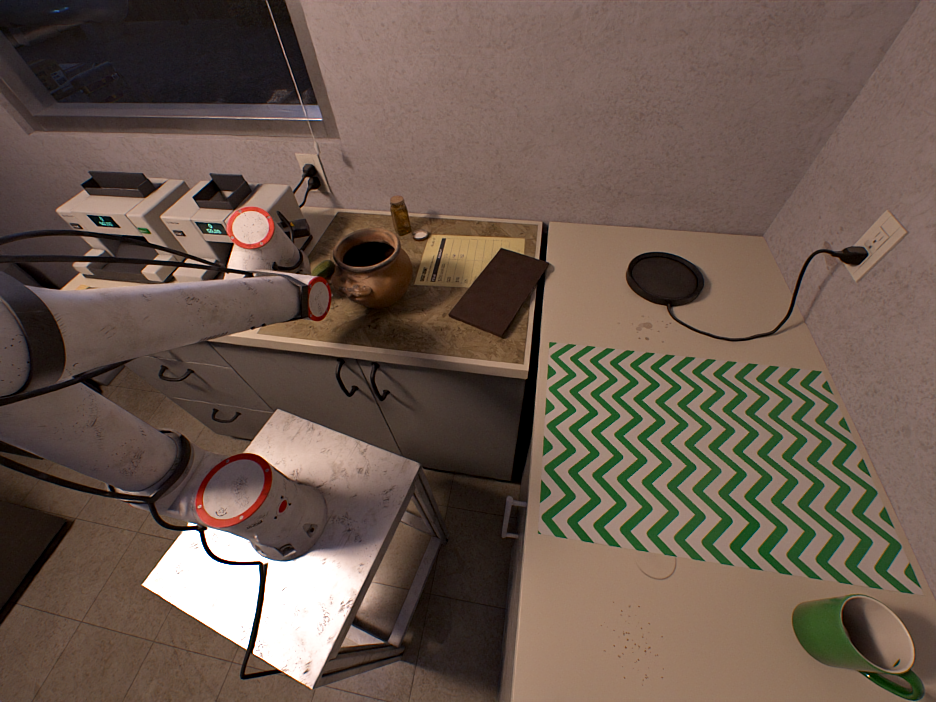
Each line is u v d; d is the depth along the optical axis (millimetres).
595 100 853
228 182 935
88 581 1373
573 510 619
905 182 642
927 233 596
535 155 974
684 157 916
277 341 869
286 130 1055
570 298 917
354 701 1150
